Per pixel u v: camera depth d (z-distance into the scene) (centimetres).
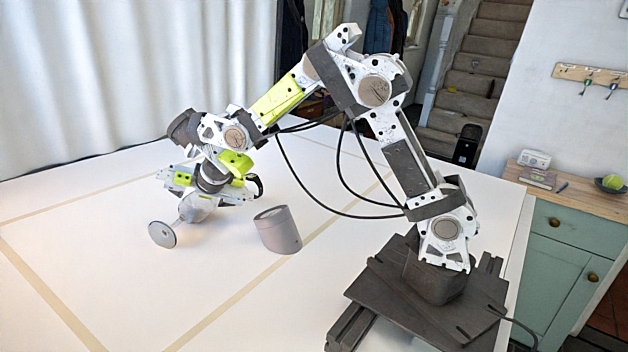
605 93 136.9
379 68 44.8
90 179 90.0
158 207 81.6
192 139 58.5
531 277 148.5
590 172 148.4
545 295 147.8
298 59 239.3
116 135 107.1
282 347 51.7
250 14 134.6
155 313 54.9
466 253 50.9
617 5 126.7
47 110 89.5
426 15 515.4
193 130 57.6
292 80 48.8
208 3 118.5
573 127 146.3
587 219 129.1
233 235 74.8
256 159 111.4
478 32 442.6
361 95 46.0
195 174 66.5
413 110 558.1
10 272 59.5
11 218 72.6
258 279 63.8
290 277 65.1
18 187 83.4
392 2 367.5
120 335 50.9
